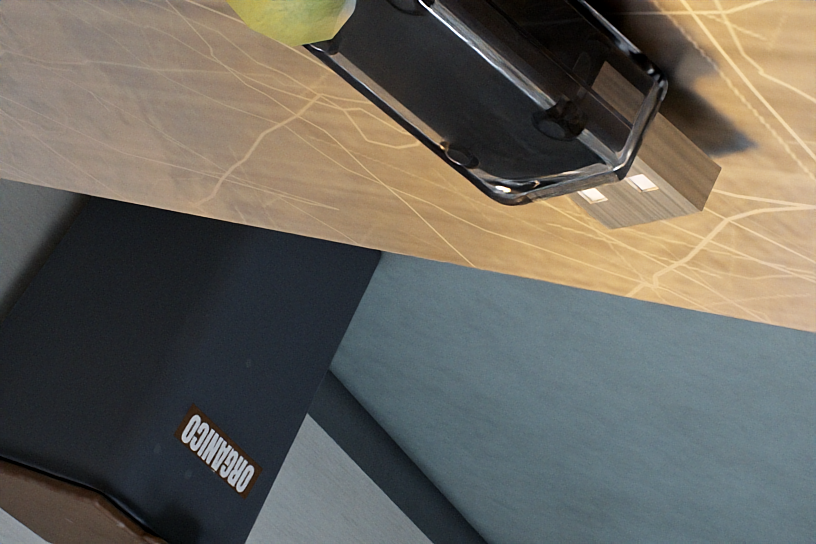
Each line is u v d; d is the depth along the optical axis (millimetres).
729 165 137
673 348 2418
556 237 164
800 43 118
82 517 2264
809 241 142
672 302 164
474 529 3773
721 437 2627
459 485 3527
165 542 2216
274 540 3195
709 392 2496
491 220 167
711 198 143
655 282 162
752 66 123
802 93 123
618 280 166
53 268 2481
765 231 144
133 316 2340
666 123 132
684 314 2302
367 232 184
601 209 140
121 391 2257
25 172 220
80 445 2227
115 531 2239
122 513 2187
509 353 2733
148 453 2223
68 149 205
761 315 158
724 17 120
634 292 166
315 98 161
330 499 3319
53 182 218
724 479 2780
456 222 171
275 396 2430
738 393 2450
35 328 2414
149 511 2239
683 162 132
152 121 185
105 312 2370
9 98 199
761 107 128
